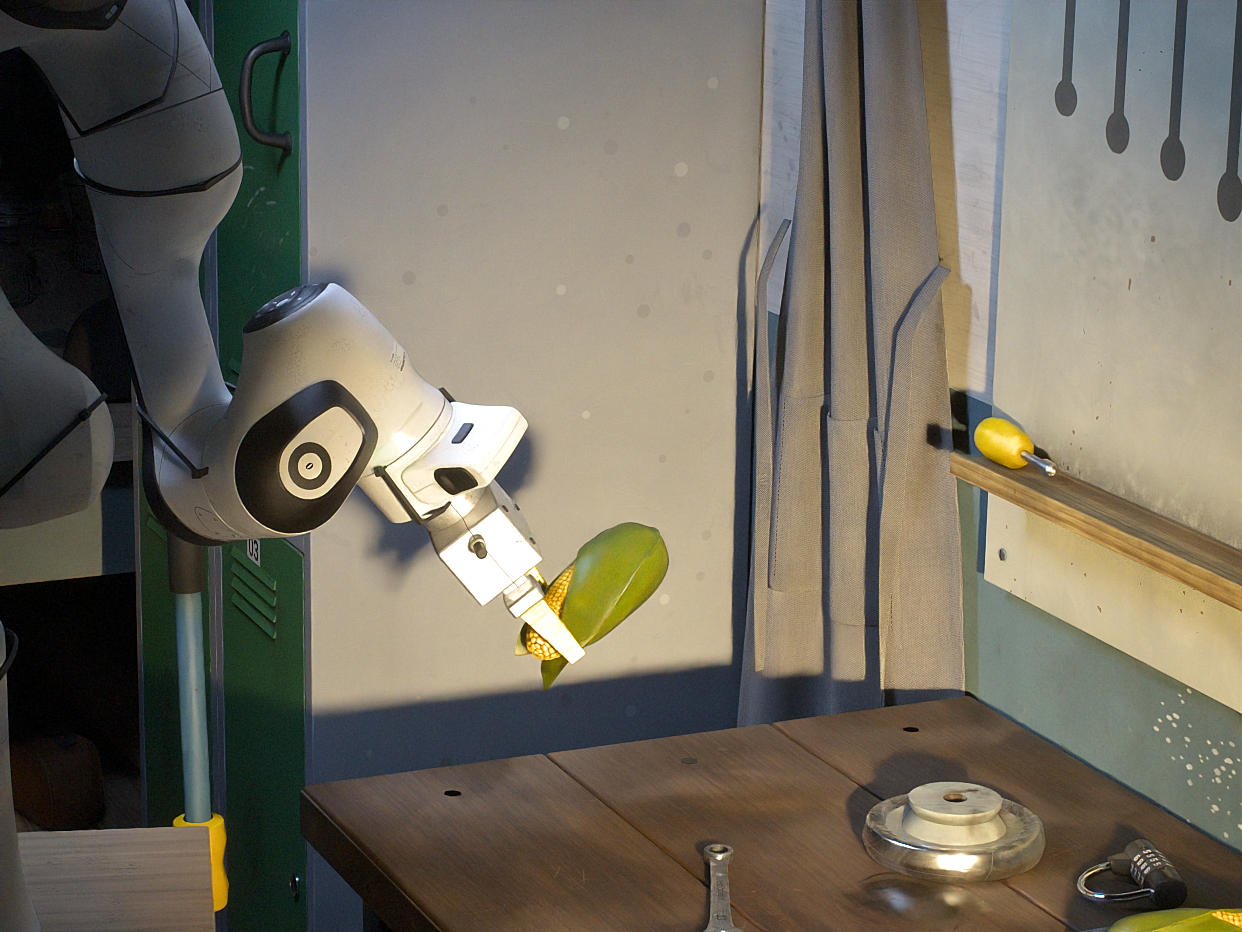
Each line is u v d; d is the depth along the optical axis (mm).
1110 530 2340
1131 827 2377
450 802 2405
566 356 2968
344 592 2932
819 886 2255
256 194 2960
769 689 2959
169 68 2114
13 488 1995
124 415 3670
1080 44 2441
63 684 4522
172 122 2115
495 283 2920
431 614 2974
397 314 2887
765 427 2903
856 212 2738
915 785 2458
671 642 3088
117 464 3688
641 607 3065
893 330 2695
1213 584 2225
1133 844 2276
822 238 2801
